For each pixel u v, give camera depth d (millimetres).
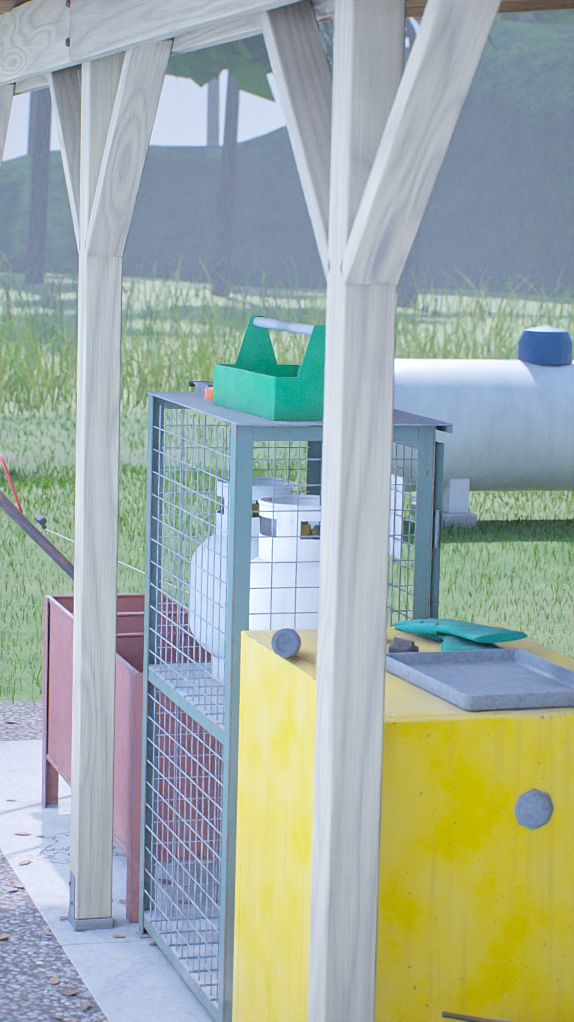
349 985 3786
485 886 4040
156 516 5620
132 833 5782
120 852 6452
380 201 3511
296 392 4898
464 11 3243
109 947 5612
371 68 3614
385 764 3962
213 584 5045
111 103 5521
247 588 4870
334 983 3779
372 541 3707
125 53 5118
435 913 4020
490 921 4051
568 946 4098
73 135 5830
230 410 5124
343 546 3694
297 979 4430
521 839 4049
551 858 4069
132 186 5394
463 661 4469
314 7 4084
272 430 4844
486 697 4053
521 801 4034
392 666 4362
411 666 4432
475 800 4016
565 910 4088
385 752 3960
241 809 4807
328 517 3728
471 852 4025
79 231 5630
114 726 5706
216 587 5362
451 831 4010
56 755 6770
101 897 5747
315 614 4983
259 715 4669
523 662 4480
